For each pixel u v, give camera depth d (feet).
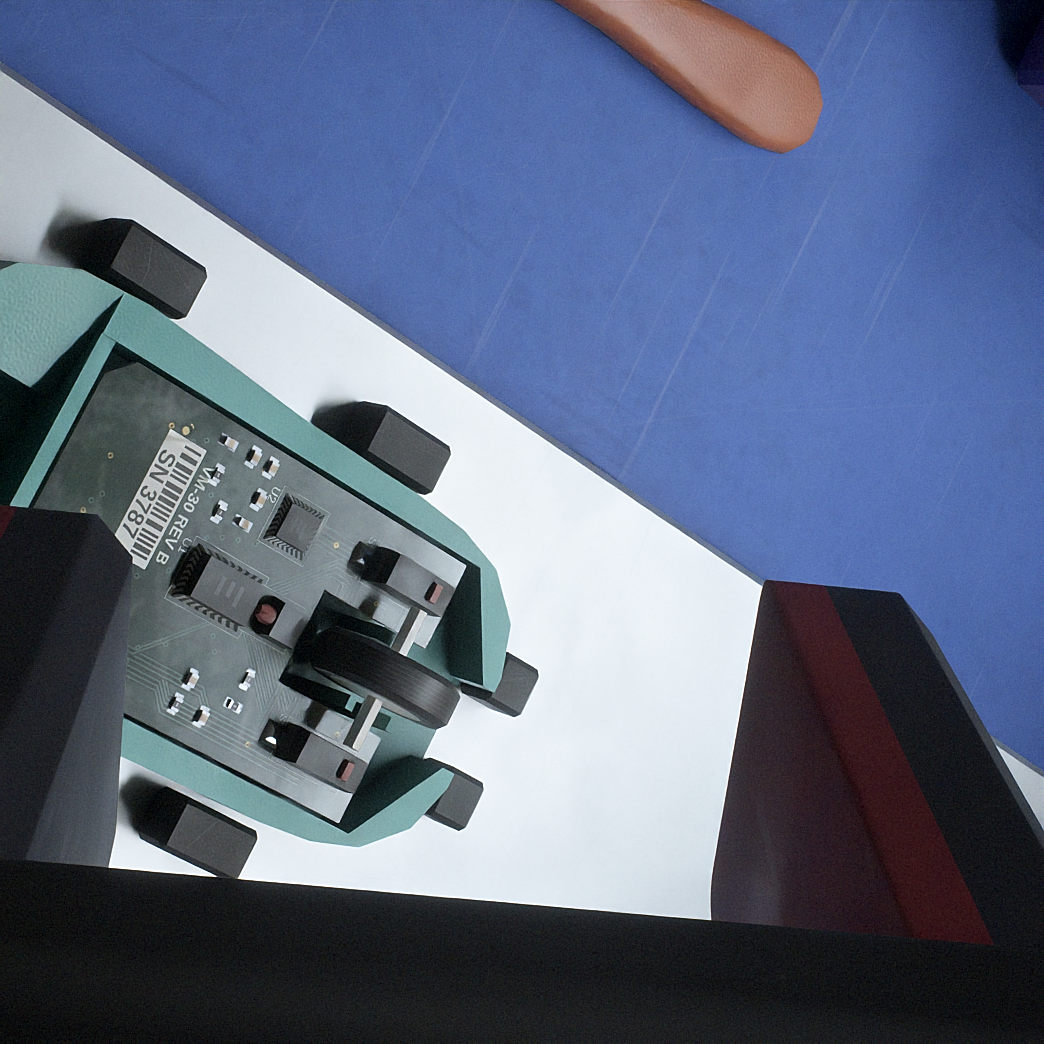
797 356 1.534
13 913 0.211
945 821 0.336
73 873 0.218
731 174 1.486
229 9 1.282
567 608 1.425
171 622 1.237
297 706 1.285
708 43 1.428
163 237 1.249
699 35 1.423
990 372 1.632
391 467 1.310
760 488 1.531
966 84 1.586
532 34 1.392
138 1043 0.197
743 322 1.506
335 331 1.313
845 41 1.524
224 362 1.232
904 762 0.355
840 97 1.527
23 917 0.211
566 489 1.413
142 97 1.261
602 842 1.462
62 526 0.413
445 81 1.363
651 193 1.454
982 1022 0.214
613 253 1.443
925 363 1.597
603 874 1.466
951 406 1.616
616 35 1.401
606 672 1.447
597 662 1.442
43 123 1.204
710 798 1.506
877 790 0.344
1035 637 1.689
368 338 1.325
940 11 1.565
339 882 1.360
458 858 1.404
